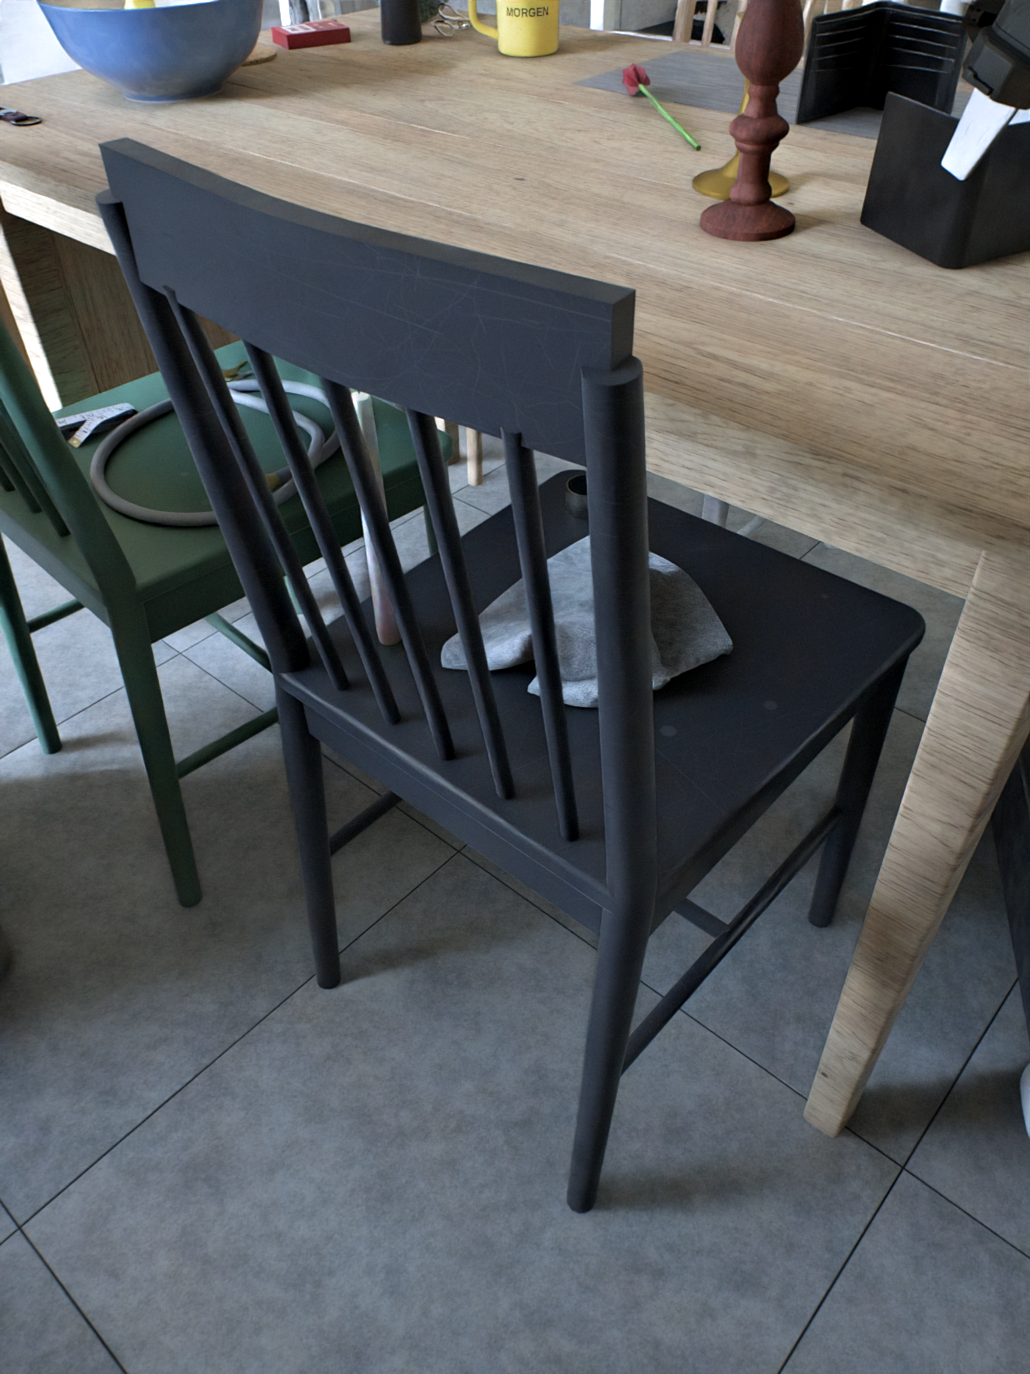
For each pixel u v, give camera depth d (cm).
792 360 66.1
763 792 79.6
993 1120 105.6
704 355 66.9
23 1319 93.7
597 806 77.6
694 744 82.3
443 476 55.4
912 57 104.5
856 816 109.3
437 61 132.5
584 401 43.8
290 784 98.9
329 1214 100.0
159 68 112.9
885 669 89.1
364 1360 90.8
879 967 84.9
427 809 86.3
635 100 115.8
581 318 42.3
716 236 83.0
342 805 139.0
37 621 136.3
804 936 122.3
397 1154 104.2
